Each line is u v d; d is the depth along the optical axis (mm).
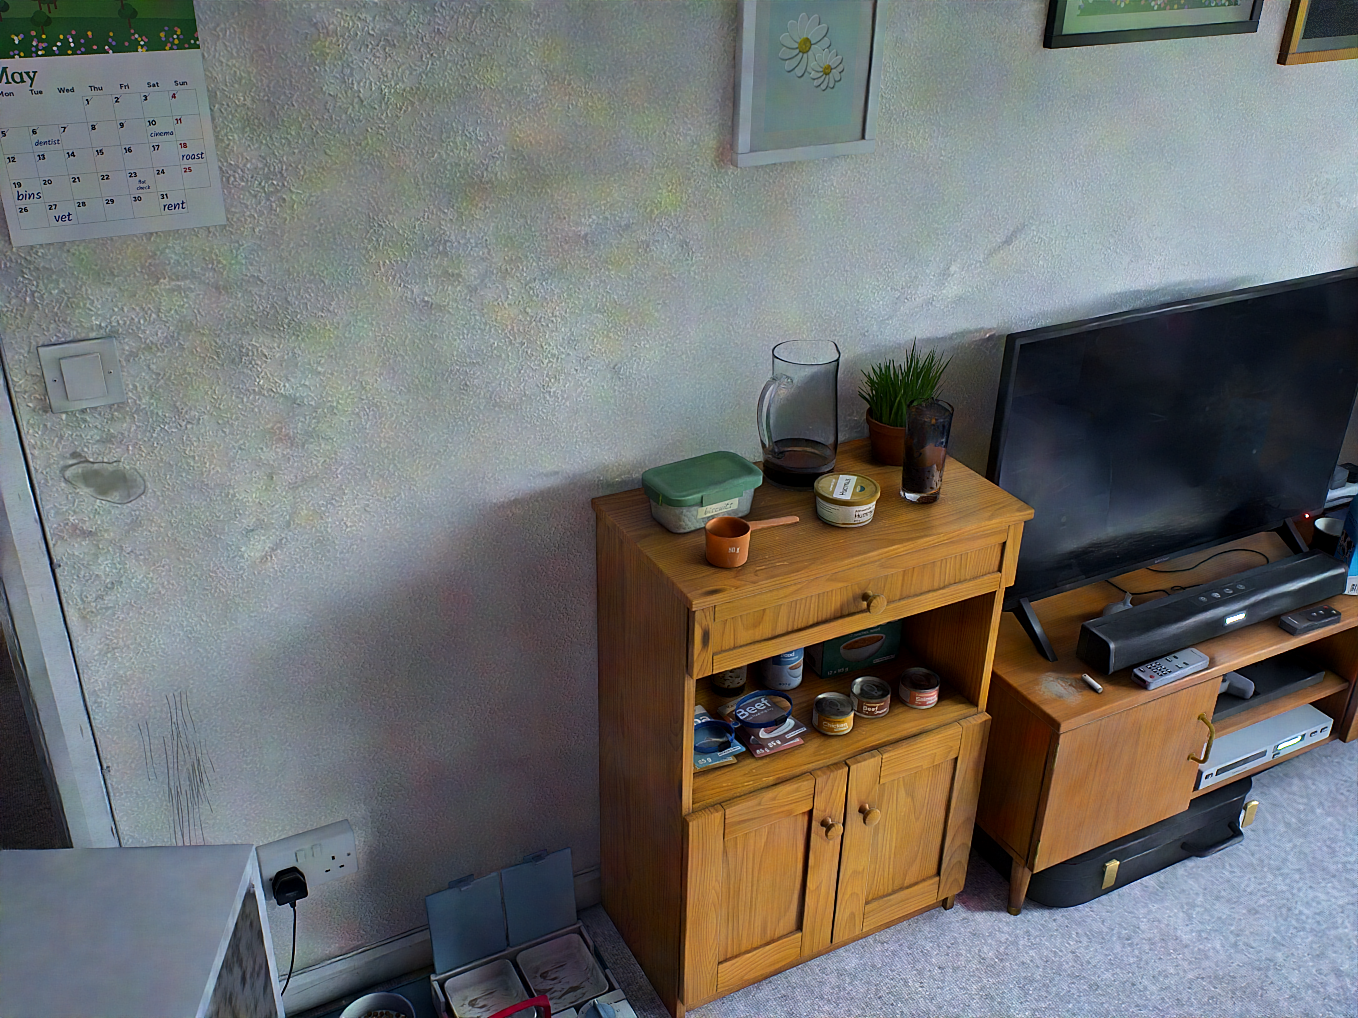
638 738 2019
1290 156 2403
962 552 1935
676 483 1873
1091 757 2178
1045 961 2269
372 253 1666
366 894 2125
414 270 1702
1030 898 2387
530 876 2160
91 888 1233
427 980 2208
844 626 1884
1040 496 2191
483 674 2043
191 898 1224
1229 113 2281
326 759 1972
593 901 2366
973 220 2113
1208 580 2497
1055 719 2102
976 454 2354
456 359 1786
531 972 2194
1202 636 2279
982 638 2101
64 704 1717
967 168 2061
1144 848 2400
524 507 1943
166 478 1667
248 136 1535
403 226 1670
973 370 2259
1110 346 2111
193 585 1748
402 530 1862
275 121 1542
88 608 1693
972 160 2059
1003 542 1979
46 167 1446
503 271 1762
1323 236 2548
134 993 1125
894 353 2157
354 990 2184
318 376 1703
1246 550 2601
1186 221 2348
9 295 1488
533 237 1761
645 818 2065
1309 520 2720
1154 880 2448
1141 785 2291
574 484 1968
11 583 1620
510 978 2173
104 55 1426
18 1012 1106
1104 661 2194
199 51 1468
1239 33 2183
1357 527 2411
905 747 2074
